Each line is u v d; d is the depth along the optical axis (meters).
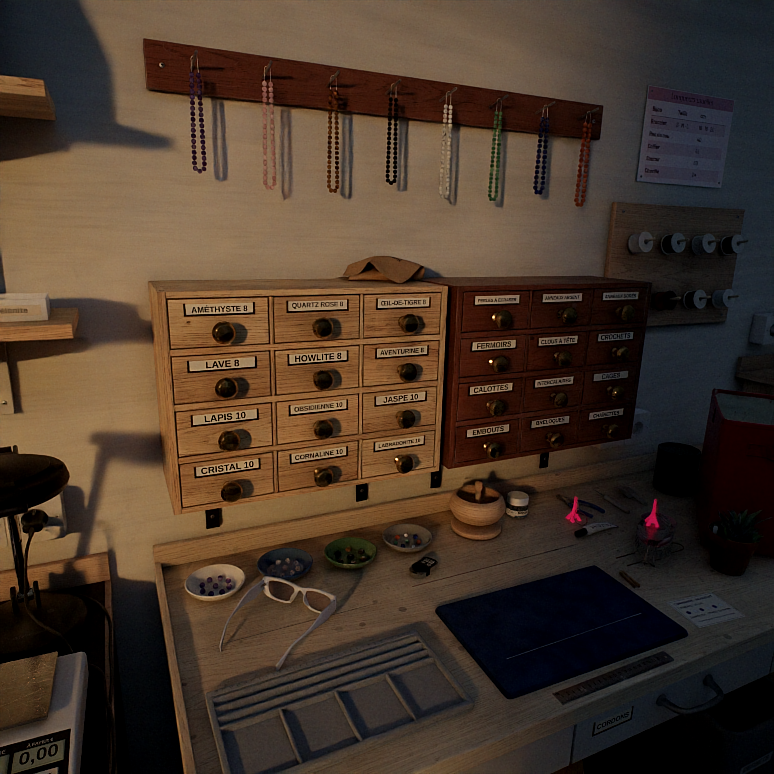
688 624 0.996
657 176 1.428
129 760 1.211
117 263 0.982
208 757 0.724
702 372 1.681
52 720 0.711
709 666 0.938
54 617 0.941
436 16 1.109
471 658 0.905
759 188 1.597
